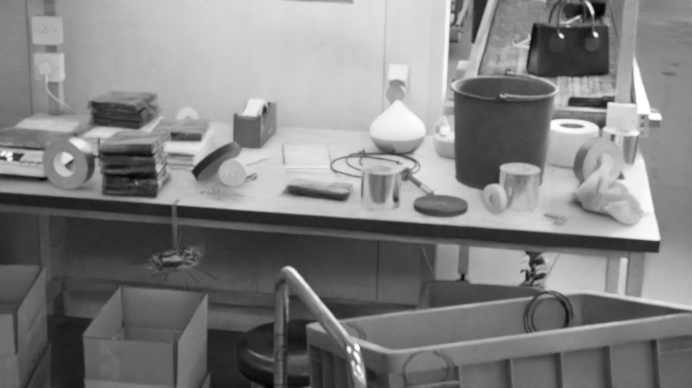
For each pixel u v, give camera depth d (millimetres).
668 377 2199
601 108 4002
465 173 3548
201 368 3300
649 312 2379
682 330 2184
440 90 4091
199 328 3234
